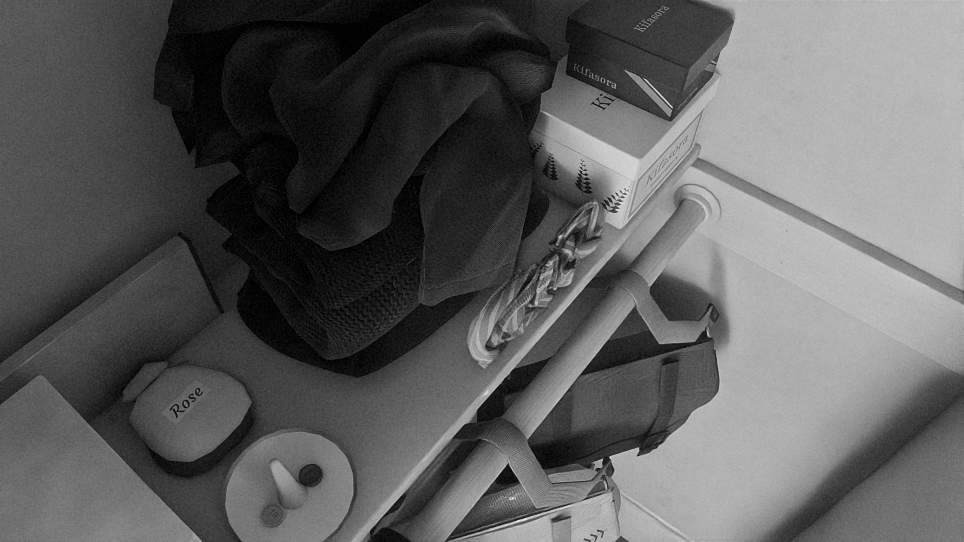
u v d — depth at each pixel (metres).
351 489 0.505
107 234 0.521
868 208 0.689
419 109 0.398
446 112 0.417
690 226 0.773
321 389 0.572
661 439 0.997
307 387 0.573
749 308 0.886
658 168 0.685
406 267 0.508
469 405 0.567
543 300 0.610
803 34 0.621
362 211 0.402
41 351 0.474
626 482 1.423
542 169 0.705
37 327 0.510
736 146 0.745
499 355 0.597
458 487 0.577
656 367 0.836
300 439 0.530
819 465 0.993
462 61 0.448
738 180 0.765
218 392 0.527
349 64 0.365
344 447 0.541
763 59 0.662
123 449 0.534
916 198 0.649
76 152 0.466
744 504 1.189
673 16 0.639
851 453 0.933
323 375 0.580
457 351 0.598
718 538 1.326
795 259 0.765
